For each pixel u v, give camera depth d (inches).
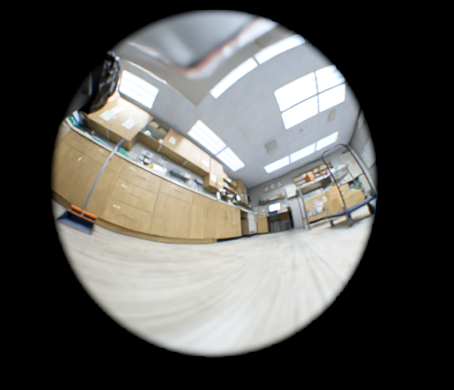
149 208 36.84
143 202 35.40
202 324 2.18
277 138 85.29
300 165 117.18
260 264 14.82
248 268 13.99
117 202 25.36
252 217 127.84
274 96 47.59
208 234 58.37
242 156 117.26
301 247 16.22
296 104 45.65
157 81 38.99
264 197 162.78
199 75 3.90
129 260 9.10
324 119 41.43
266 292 5.41
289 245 23.19
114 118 33.29
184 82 9.99
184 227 47.70
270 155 109.91
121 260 7.62
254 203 174.84
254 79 40.14
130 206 29.81
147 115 58.55
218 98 57.90
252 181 172.38
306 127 60.94
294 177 124.90
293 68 20.80
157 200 41.47
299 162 111.56
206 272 13.21
